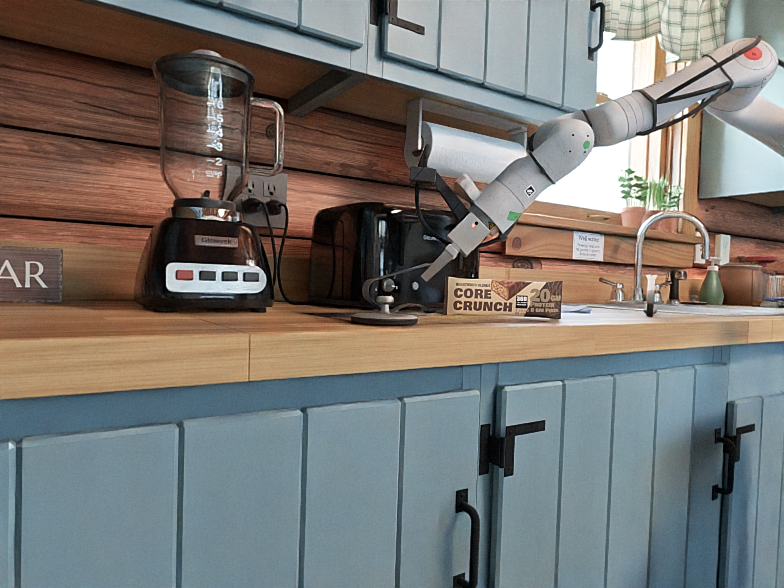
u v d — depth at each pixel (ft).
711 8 6.343
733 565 3.578
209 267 2.472
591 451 2.707
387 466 2.042
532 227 5.236
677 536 3.183
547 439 2.525
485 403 2.395
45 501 1.447
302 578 1.874
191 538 1.659
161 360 1.515
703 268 7.369
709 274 6.544
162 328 1.731
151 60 3.260
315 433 1.872
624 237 6.038
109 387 1.447
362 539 1.995
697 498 3.288
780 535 3.952
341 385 1.998
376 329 1.937
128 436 1.550
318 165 4.104
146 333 1.574
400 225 3.163
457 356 2.102
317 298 3.453
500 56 3.536
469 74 3.401
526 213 5.040
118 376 1.458
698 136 6.761
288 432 1.817
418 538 2.137
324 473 1.898
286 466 1.819
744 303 6.616
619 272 6.152
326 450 1.898
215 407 1.750
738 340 3.317
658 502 3.057
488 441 2.408
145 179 3.411
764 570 3.834
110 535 1.536
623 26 5.684
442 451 2.184
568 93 3.909
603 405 2.744
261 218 3.753
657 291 5.836
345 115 4.221
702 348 3.375
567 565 2.645
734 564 3.585
